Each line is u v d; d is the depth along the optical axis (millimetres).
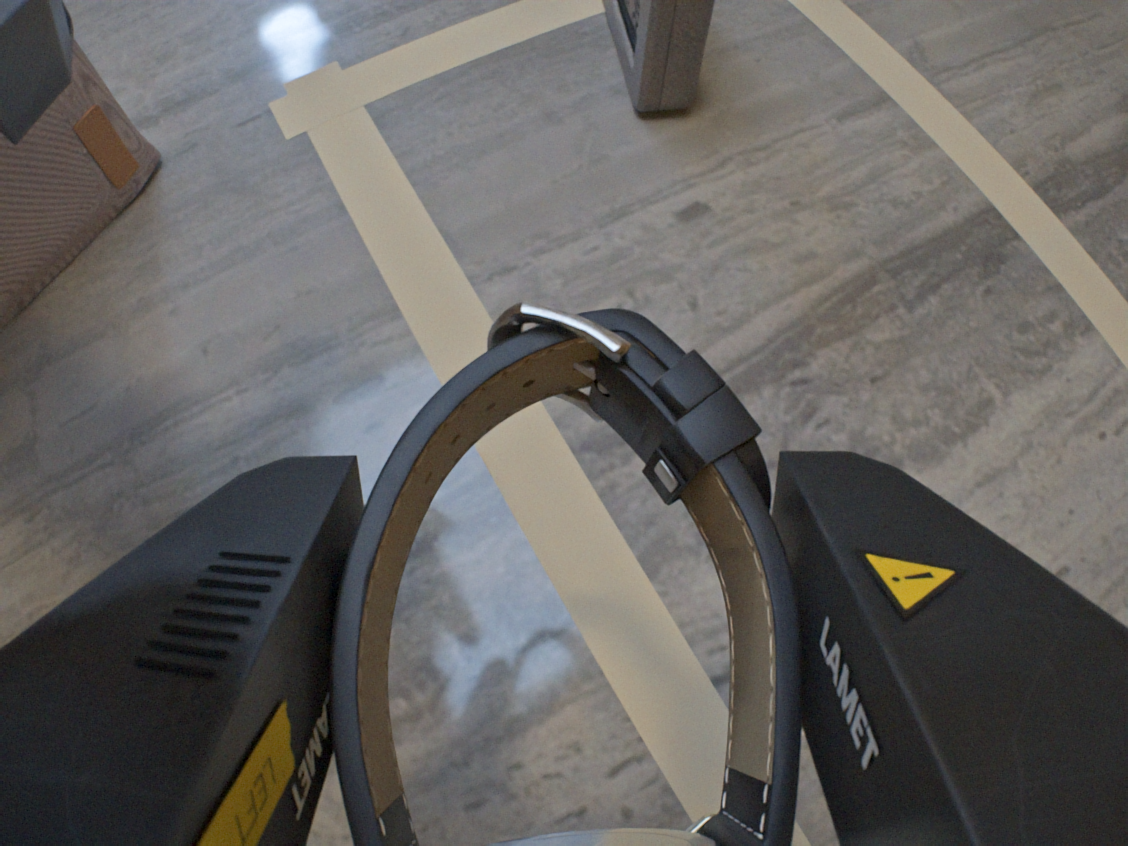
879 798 63
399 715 245
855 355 300
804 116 350
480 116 345
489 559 267
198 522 86
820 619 83
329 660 86
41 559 262
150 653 65
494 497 275
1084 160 349
